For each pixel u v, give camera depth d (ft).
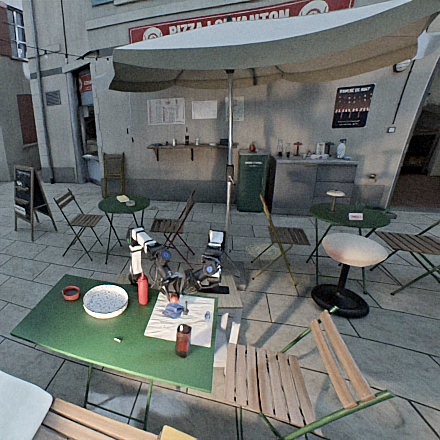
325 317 3.692
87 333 4.297
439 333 5.919
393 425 4.384
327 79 7.478
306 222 11.969
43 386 5.655
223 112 14.059
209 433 4.407
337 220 7.006
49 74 21.091
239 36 4.464
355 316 6.293
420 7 3.042
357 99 11.357
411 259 8.482
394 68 10.565
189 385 3.188
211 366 3.410
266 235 11.313
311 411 3.361
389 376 5.071
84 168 22.653
